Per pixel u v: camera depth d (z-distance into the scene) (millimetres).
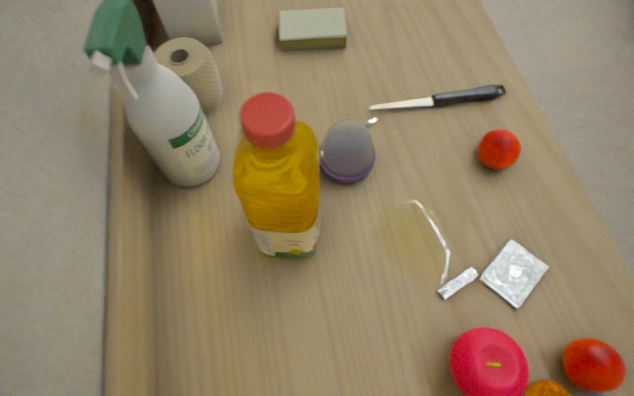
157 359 479
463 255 525
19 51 350
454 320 490
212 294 511
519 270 507
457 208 554
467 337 425
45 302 322
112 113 512
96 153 461
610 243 527
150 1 750
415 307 498
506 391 395
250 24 717
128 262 447
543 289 503
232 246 538
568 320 486
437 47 683
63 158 388
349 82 654
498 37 689
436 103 617
